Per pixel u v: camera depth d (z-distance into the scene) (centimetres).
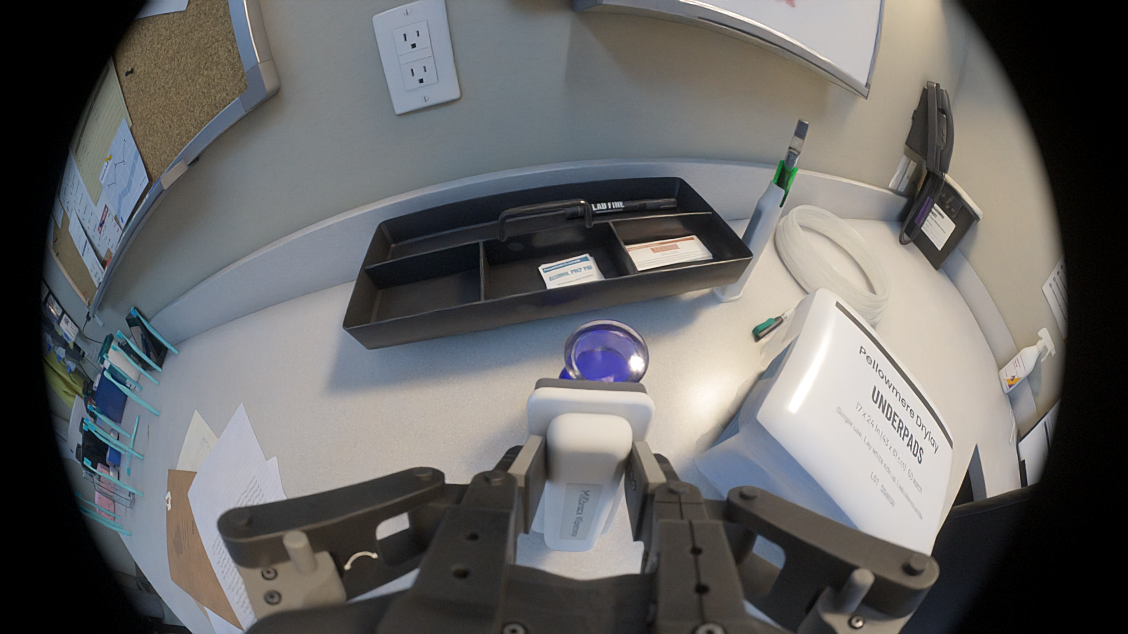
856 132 27.8
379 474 20.5
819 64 15.0
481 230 31.2
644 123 28.9
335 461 20.8
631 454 9.5
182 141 10.1
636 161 31.4
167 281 21.4
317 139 21.3
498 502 5.6
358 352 28.4
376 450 21.9
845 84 16.0
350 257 32.6
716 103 26.8
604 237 27.3
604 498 10.6
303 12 9.7
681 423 22.7
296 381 26.0
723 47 20.6
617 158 32.0
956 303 26.4
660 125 29.2
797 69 21.1
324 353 28.4
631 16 18.4
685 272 22.0
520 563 16.5
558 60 22.0
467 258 26.1
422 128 24.8
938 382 18.0
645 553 5.8
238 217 23.0
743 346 26.8
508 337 29.0
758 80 23.6
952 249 26.1
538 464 8.7
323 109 19.1
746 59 21.4
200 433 19.3
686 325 28.8
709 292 31.5
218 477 16.0
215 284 26.3
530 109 25.9
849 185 36.0
